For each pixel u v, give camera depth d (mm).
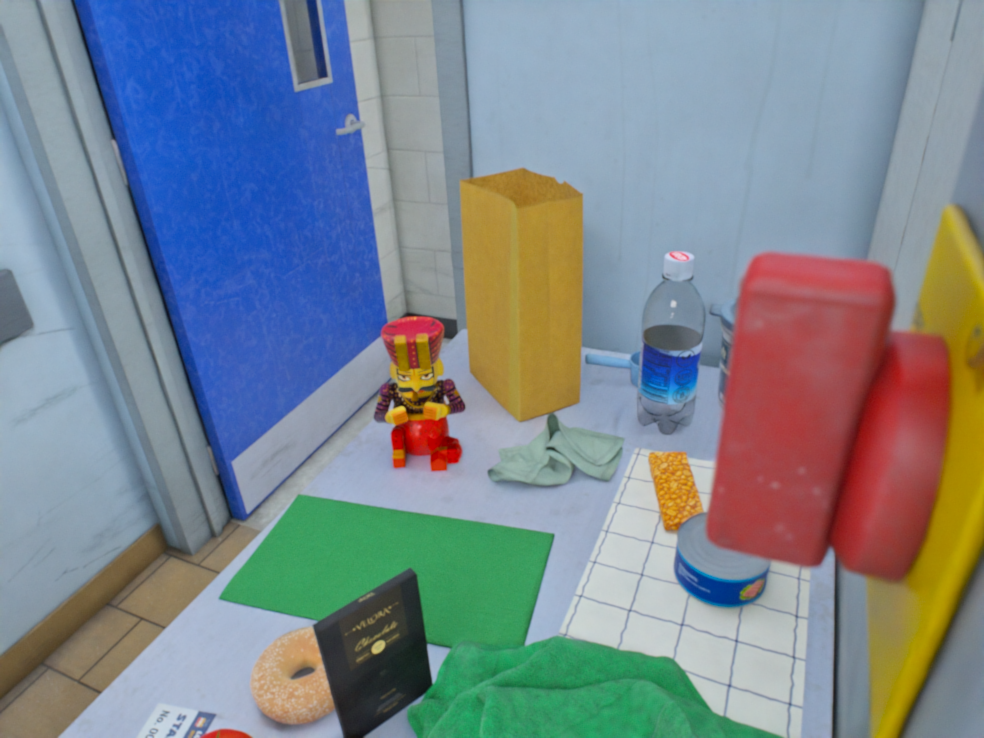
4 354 1479
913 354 103
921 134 614
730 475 122
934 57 610
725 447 120
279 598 649
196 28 1620
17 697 1589
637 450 822
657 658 558
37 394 1564
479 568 670
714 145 884
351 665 486
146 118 1539
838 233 875
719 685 549
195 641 613
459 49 949
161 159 1595
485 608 627
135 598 1841
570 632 601
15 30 1294
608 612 618
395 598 490
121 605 1822
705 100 863
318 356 2289
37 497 1604
